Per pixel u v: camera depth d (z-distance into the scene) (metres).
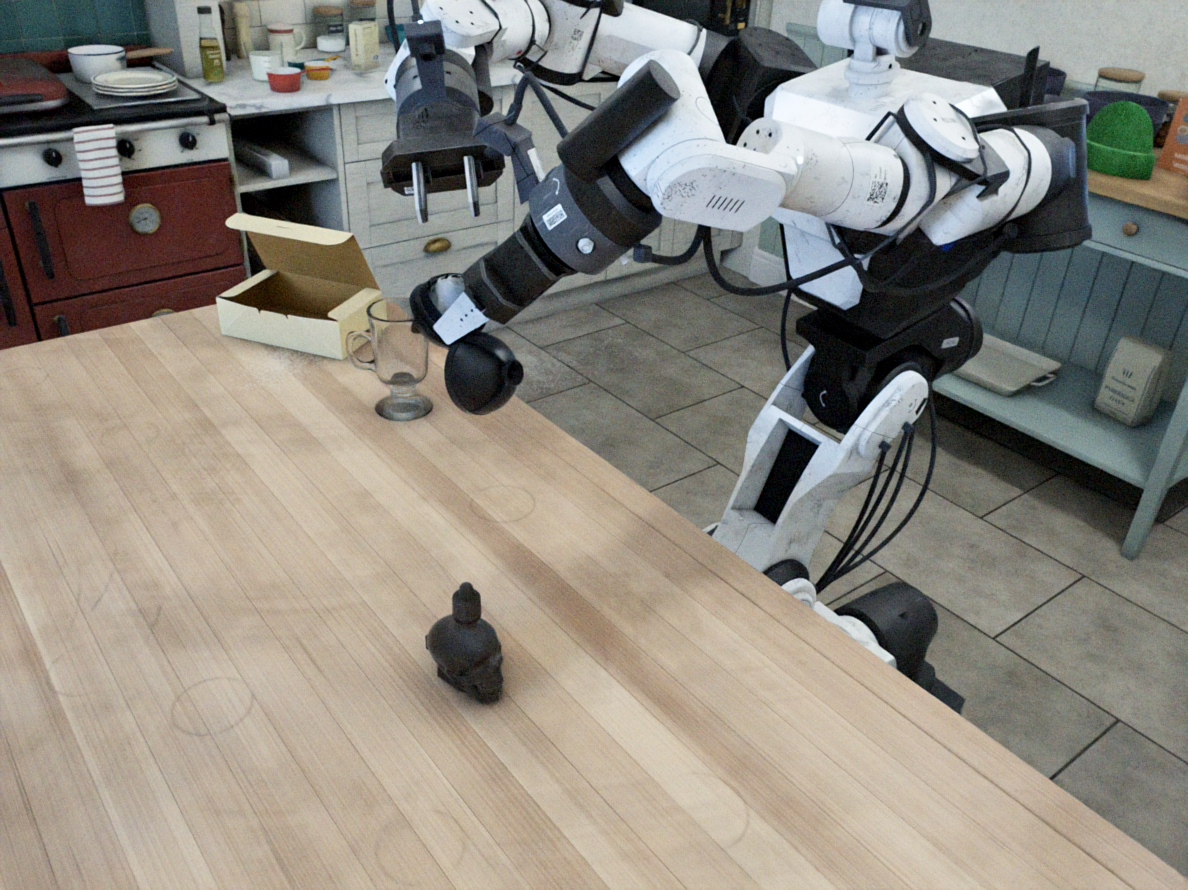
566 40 1.277
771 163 0.738
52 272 2.458
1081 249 3.015
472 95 1.039
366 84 2.875
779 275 4.011
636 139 0.739
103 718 0.816
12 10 2.750
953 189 0.891
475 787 0.773
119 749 0.790
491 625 0.843
